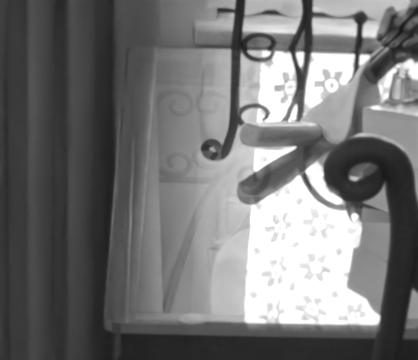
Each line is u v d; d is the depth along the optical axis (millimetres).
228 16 1975
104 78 1899
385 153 556
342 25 1952
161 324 761
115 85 1827
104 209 1980
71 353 1959
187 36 1931
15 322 1998
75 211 1868
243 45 1635
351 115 1156
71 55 1779
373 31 1915
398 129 966
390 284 589
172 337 778
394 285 588
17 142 1888
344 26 1944
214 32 1860
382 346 603
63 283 1997
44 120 1795
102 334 2064
